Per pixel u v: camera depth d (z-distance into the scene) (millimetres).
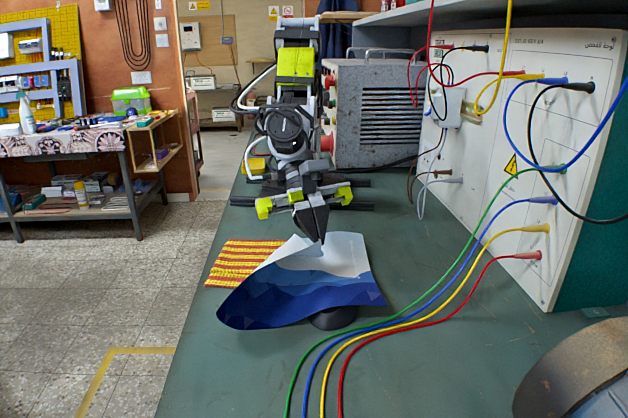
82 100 2508
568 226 460
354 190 958
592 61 399
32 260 2214
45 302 1837
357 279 569
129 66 2551
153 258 2242
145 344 1587
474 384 405
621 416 196
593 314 494
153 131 2728
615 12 478
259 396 399
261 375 426
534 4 517
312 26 677
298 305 520
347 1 2420
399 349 459
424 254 666
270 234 743
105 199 2555
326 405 388
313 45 668
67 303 1835
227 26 5143
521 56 541
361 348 463
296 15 5137
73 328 1667
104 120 2279
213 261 653
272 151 585
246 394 402
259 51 5323
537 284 527
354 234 674
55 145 2099
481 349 453
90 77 2601
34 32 2399
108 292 1928
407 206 860
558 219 480
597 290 496
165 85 2657
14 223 2344
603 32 376
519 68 549
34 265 2162
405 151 1087
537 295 527
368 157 1090
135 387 1375
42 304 1821
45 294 1900
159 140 2827
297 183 586
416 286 579
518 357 437
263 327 498
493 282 583
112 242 2428
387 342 471
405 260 648
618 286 496
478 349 454
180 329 1677
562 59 452
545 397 243
